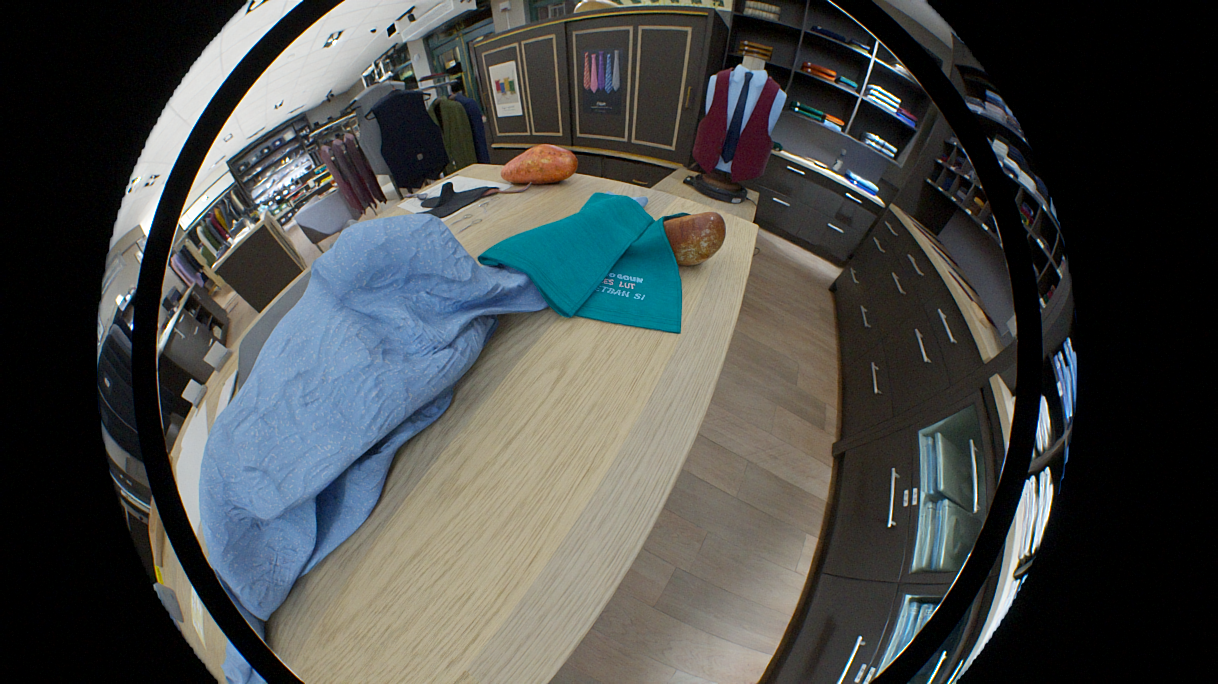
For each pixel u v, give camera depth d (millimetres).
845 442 900
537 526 166
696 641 611
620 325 269
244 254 1049
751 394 1183
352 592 120
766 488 924
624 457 194
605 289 295
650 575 778
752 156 885
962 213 491
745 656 538
